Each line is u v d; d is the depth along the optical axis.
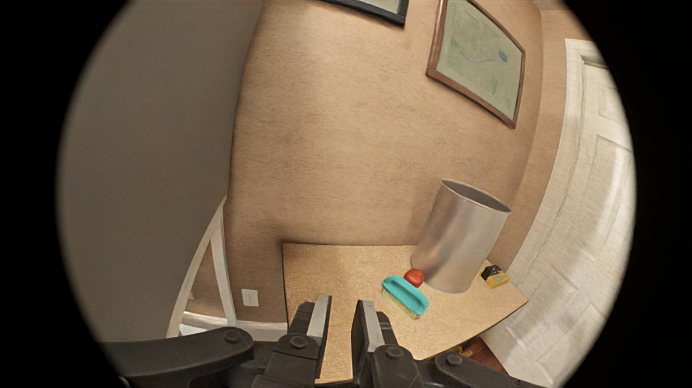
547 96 0.760
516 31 0.604
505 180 0.944
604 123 0.416
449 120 0.710
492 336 1.014
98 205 0.069
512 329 0.889
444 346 0.399
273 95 0.535
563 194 0.721
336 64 0.543
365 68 0.568
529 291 0.867
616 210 0.368
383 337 0.066
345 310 0.486
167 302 0.167
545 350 0.567
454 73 0.627
